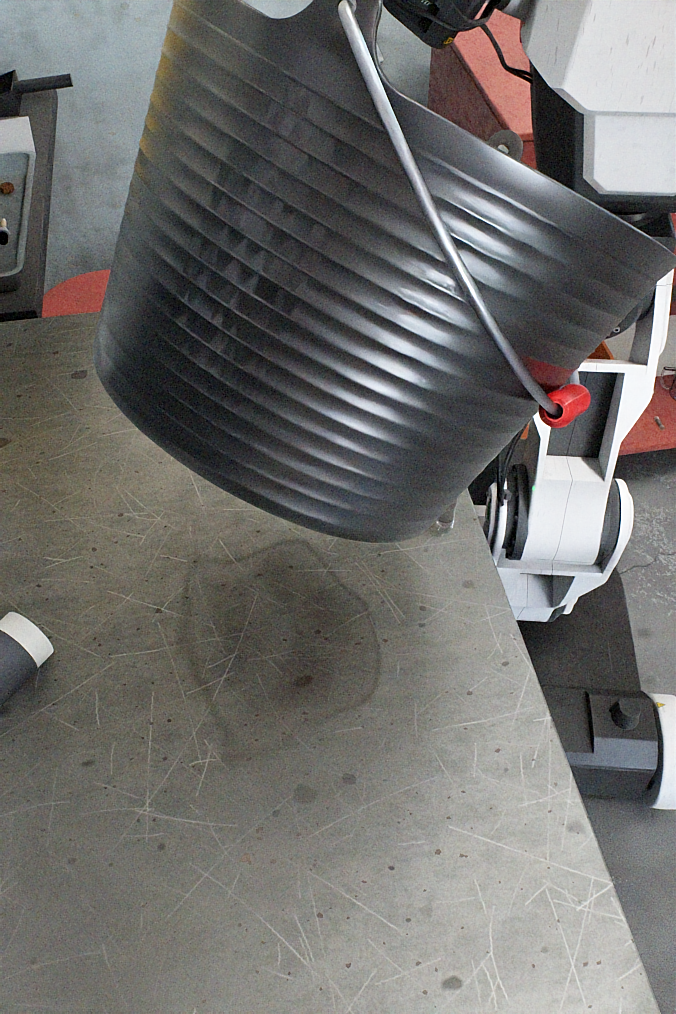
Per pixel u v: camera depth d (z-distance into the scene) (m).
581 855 0.688
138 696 0.783
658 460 2.215
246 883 0.677
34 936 0.653
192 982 0.632
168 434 0.487
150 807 0.717
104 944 0.649
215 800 0.720
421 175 0.392
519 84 1.481
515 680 0.790
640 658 1.840
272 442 0.470
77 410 1.030
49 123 1.569
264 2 1.765
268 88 0.400
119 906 0.667
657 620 1.902
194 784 0.729
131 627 0.831
